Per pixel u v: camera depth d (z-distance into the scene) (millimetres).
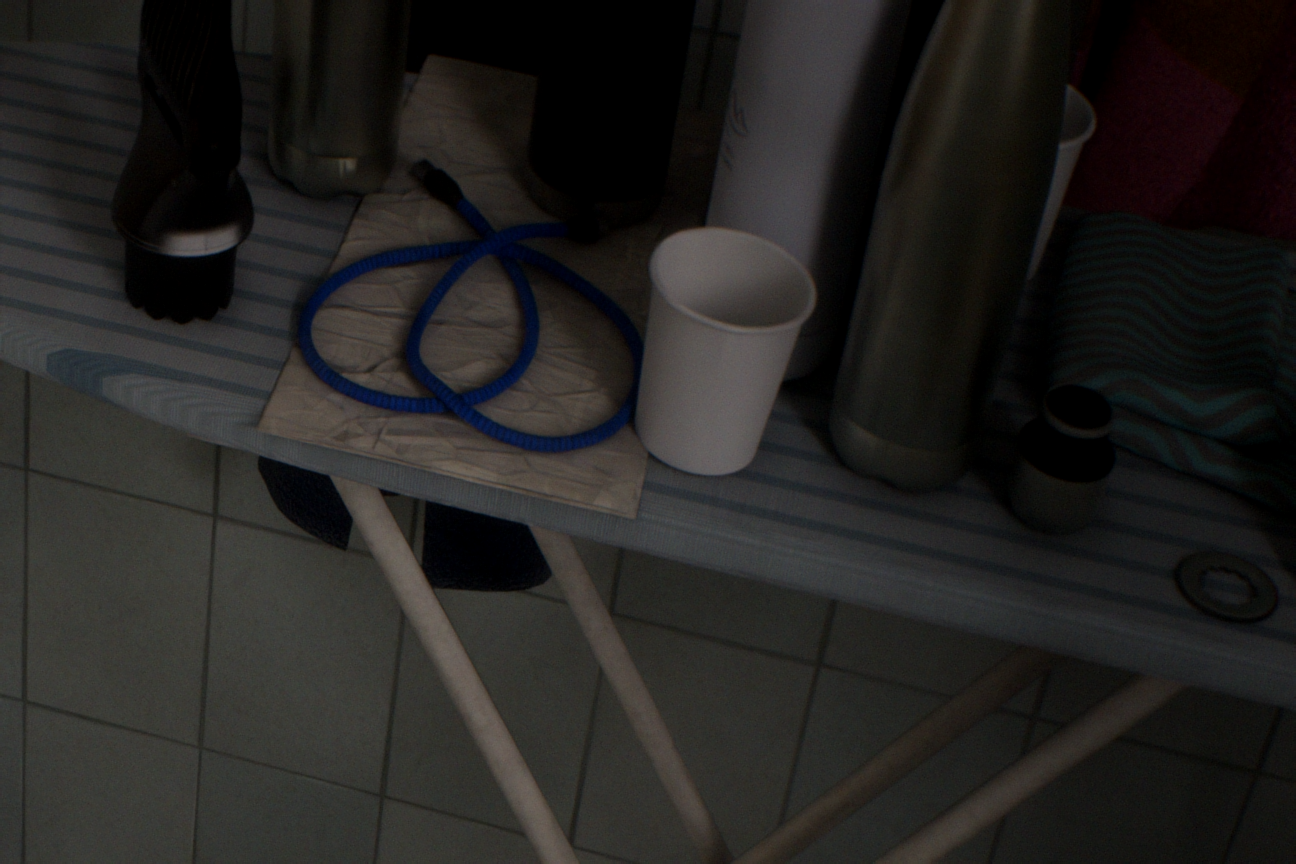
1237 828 1816
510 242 1301
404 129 1376
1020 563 1136
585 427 1191
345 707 2005
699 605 1851
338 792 2055
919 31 1211
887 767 1435
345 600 1947
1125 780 1820
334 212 1318
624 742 1939
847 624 1821
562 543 1470
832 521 1152
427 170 1328
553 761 1970
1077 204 1464
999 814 1319
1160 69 1382
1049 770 1294
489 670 1941
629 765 1950
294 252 1290
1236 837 1818
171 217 1201
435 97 1401
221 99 1155
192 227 1268
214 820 2114
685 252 1170
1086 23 1410
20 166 1337
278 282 1270
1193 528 1159
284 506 1702
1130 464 1192
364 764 2030
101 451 1941
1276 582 1134
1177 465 1183
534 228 1278
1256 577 1133
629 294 1270
